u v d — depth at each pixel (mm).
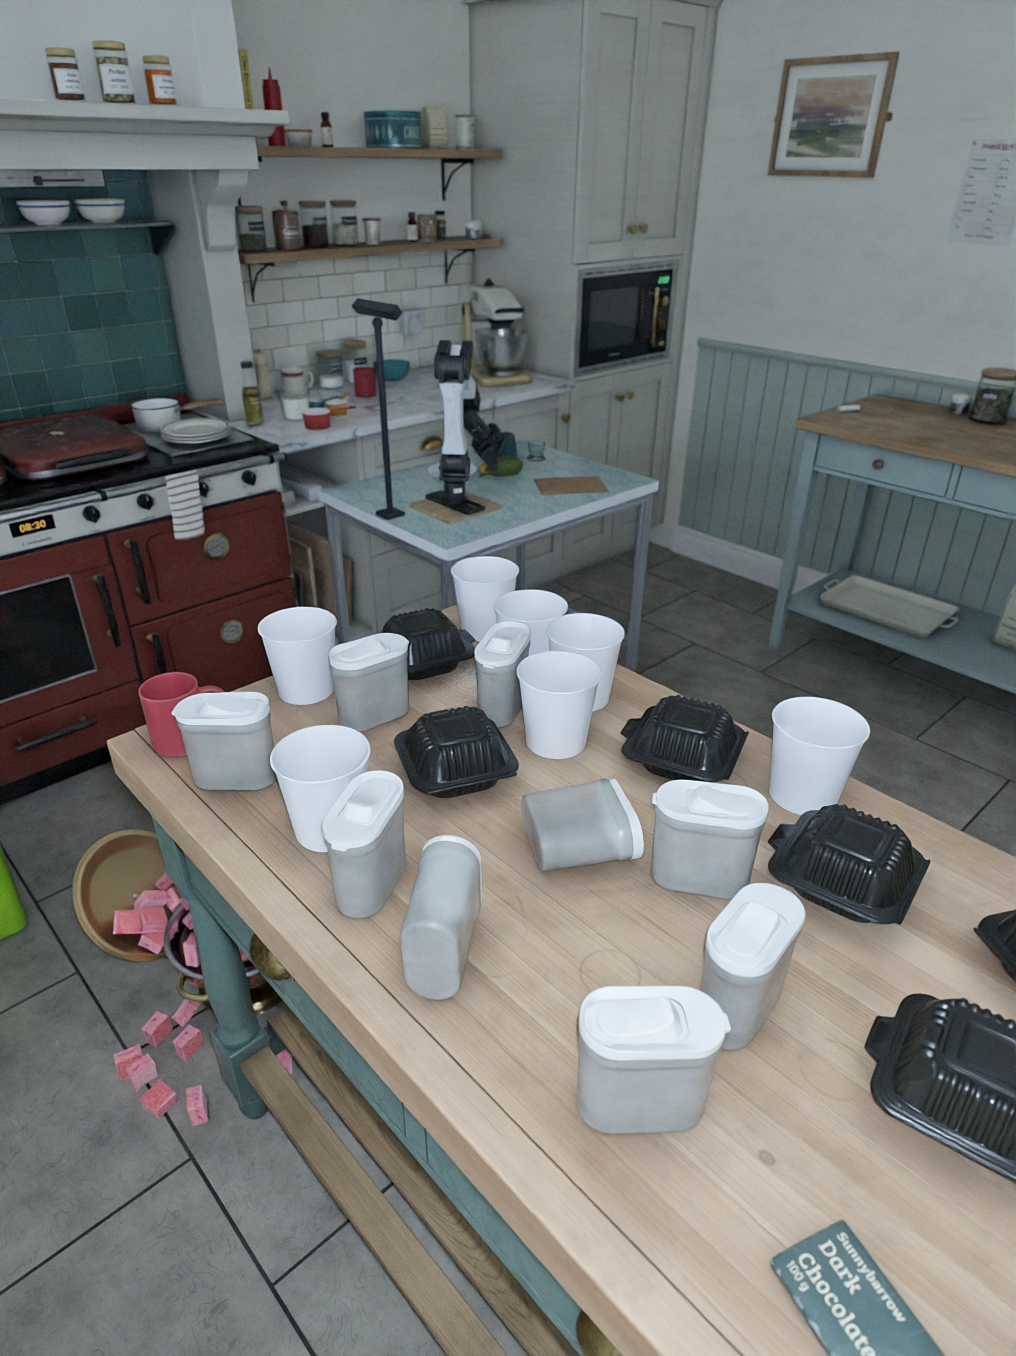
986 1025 770
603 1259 678
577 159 3062
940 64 2773
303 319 3201
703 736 1159
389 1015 872
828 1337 623
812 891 972
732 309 3606
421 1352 1390
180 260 2712
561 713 1196
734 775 1217
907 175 2954
